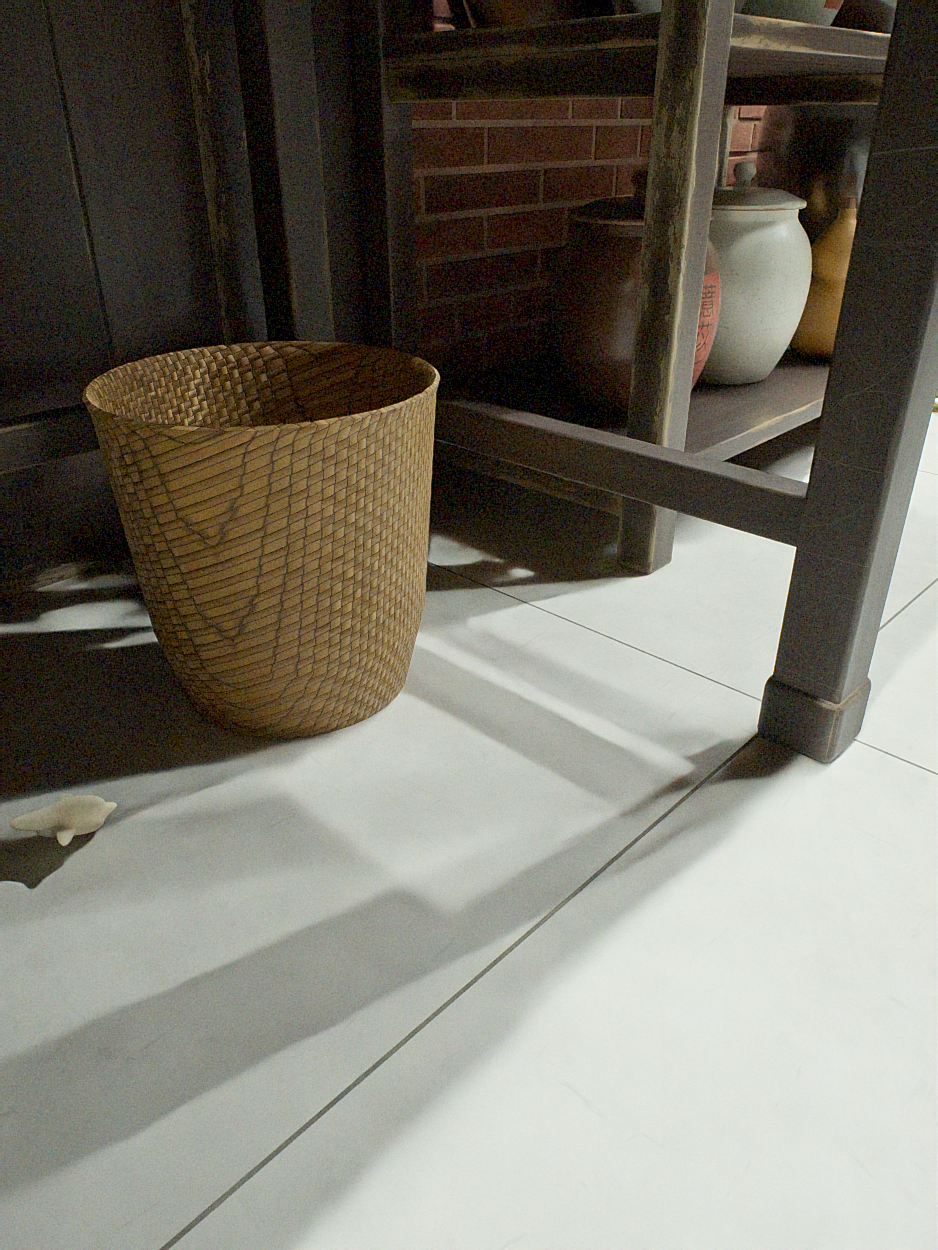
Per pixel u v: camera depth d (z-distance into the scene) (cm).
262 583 56.4
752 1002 45.1
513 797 58.8
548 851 54.5
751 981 46.2
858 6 99.4
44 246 76.0
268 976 46.6
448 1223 36.1
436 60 84.1
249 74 76.8
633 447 65.4
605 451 66.2
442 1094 40.9
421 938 48.7
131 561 90.5
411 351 102.7
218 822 56.8
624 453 65.1
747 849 54.5
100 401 59.5
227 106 83.2
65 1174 37.9
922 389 50.6
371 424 53.8
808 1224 36.0
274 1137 39.2
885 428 50.9
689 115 69.0
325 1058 42.5
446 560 90.4
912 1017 44.3
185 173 82.5
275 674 60.2
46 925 49.6
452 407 75.5
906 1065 42.1
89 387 58.8
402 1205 36.7
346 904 50.8
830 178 129.8
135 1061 42.4
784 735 62.4
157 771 61.3
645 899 51.1
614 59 72.3
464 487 108.3
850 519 54.2
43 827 52.4
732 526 61.1
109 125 76.5
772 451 119.5
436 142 101.5
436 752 63.0
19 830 56.2
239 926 49.5
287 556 55.6
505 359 121.6
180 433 51.2
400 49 85.8
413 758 62.4
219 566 55.8
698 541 94.2
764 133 136.7
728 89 128.7
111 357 83.4
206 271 87.0
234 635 58.6
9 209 73.2
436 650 75.1
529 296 120.9
